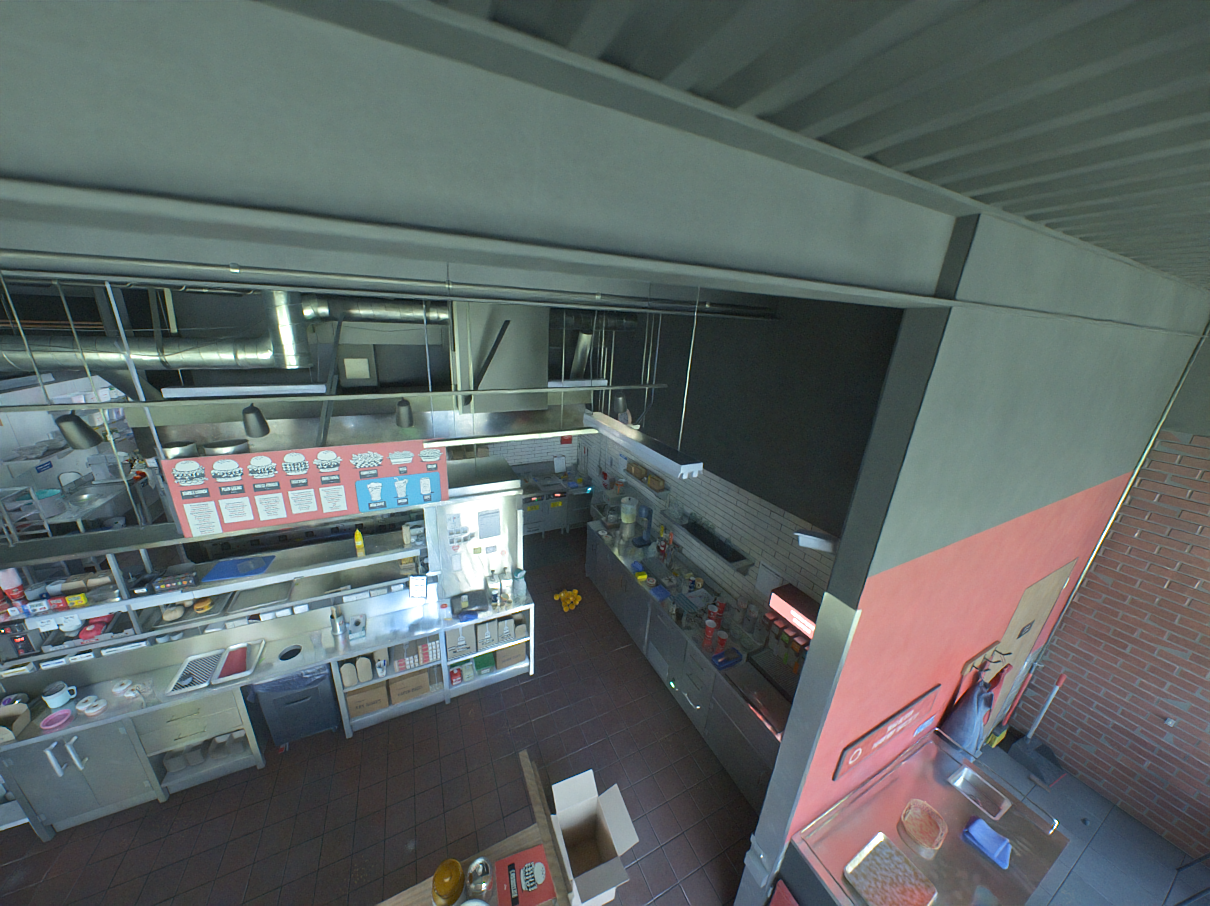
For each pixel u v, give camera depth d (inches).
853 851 70.76
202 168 17.23
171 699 101.87
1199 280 73.69
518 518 146.87
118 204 14.75
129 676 107.61
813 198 32.46
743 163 28.69
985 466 59.71
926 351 45.06
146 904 89.19
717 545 145.11
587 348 190.74
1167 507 104.48
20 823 97.21
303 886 93.53
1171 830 107.55
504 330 134.55
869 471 51.97
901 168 31.59
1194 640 102.14
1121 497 107.58
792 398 116.52
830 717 63.15
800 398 114.10
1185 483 101.61
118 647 105.53
